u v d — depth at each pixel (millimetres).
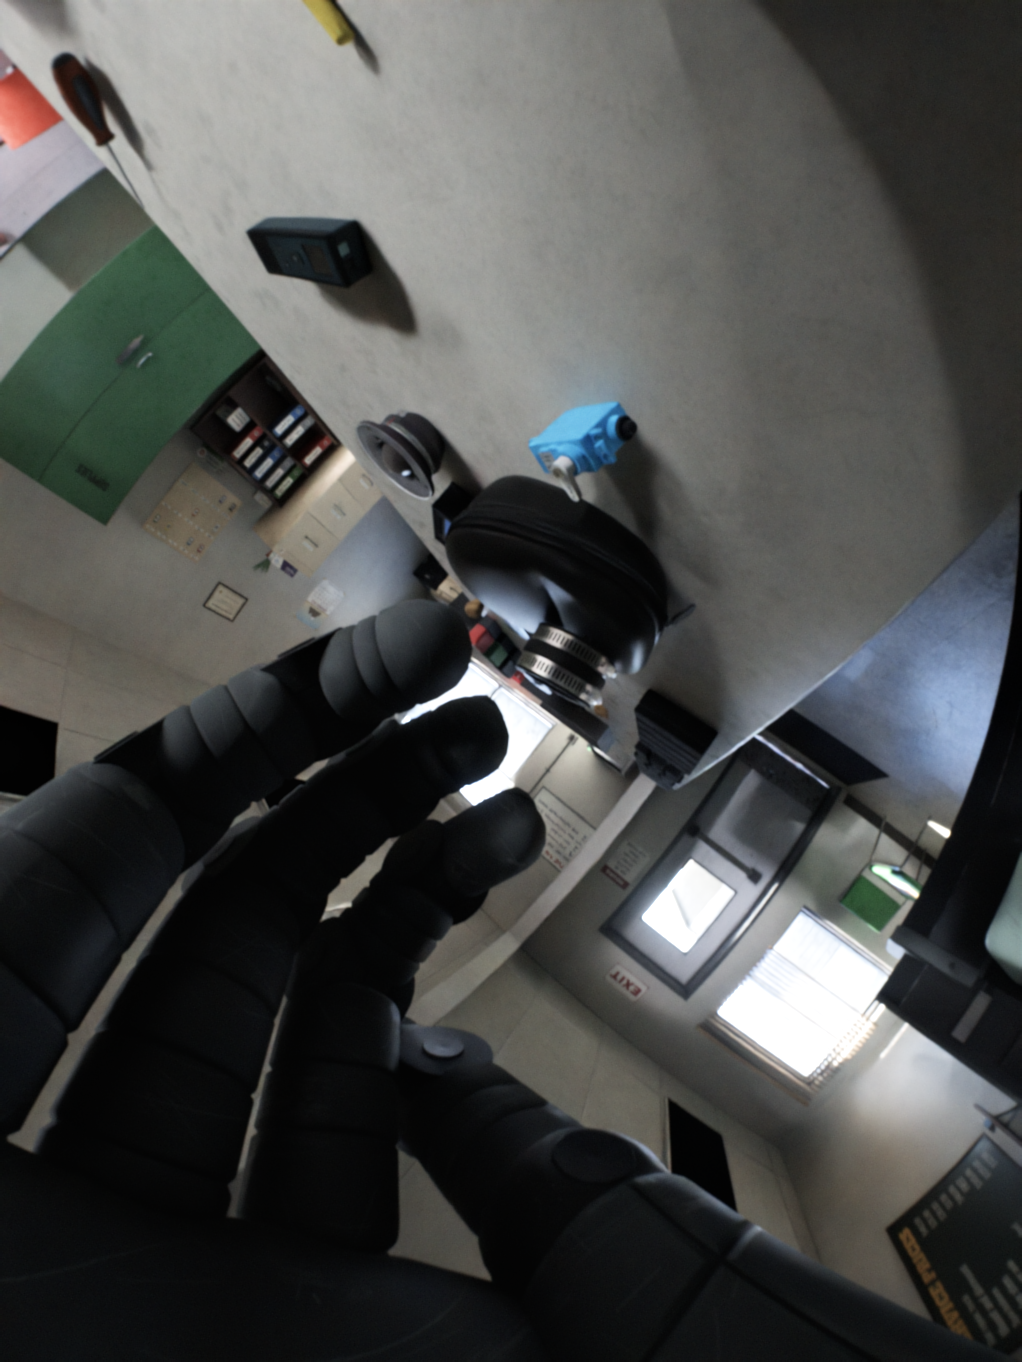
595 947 2591
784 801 2603
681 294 88
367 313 181
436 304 151
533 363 161
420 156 69
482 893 76
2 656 1012
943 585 753
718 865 2629
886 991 167
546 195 73
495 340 159
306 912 56
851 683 1464
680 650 353
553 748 3264
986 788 178
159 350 1078
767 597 201
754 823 2637
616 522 239
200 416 1661
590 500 246
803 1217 779
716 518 180
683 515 197
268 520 2354
